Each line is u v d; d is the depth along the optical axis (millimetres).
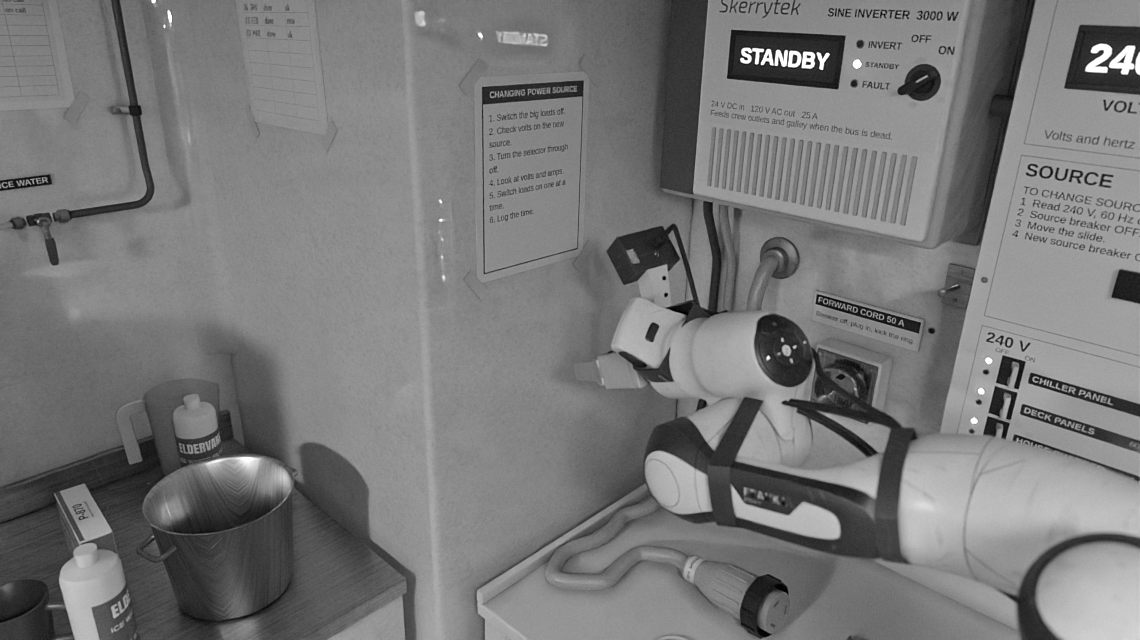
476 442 1185
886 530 602
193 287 1471
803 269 1313
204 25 1265
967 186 1006
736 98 1102
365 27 968
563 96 1118
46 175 1252
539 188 1133
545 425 1293
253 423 1563
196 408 1317
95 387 1396
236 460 1235
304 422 1393
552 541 1397
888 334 1236
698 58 1128
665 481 748
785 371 741
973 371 1025
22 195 1239
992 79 964
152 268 1410
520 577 1283
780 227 1323
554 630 1186
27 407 1326
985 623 1218
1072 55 860
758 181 1113
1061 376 954
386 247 1063
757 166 1106
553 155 1135
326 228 1162
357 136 1042
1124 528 506
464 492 1196
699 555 1352
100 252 1342
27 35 1187
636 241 884
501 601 1241
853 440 746
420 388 1096
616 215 1277
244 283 1417
